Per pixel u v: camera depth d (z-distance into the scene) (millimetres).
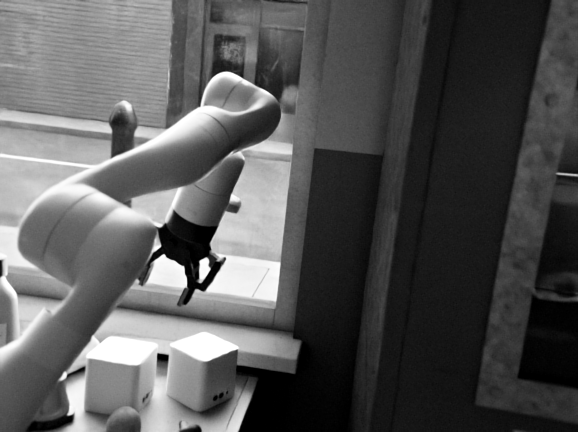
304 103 1135
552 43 471
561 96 477
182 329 1184
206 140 704
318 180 1124
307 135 1146
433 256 516
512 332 517
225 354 1032
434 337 530
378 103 1083
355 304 1160
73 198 564
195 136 697
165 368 1154
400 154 588
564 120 480
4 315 966
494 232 505
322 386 1202
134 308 1265
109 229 551
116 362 965
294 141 1152
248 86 799
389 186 718
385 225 692
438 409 542
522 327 515
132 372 964
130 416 928
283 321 1225
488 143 493
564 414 525
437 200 507
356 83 1081
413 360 536
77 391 1047
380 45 1064
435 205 508
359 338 1102
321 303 1169
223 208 863
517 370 523
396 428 551
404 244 518
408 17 845
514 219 499
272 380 1215
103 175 620
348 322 1169
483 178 498
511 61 479
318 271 1158
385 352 539
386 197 756
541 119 482
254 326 1236
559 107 479
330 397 1204
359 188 1116
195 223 854
